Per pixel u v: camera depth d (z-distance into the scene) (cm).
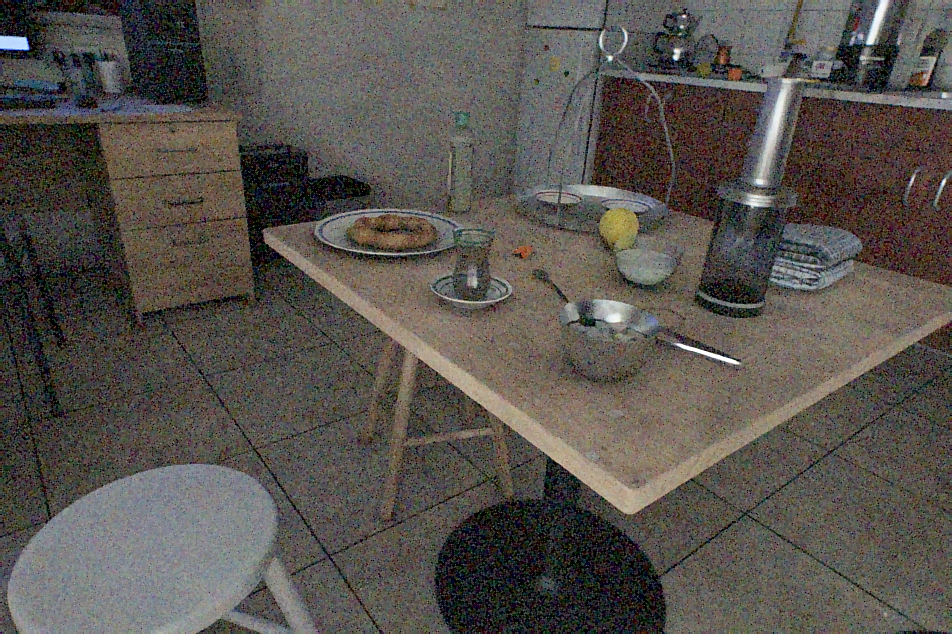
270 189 278.6
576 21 325.0
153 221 211.8
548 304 81.5
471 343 70.0
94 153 211.4
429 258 95.3
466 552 134.1
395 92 328.3
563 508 117.0
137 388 187.7
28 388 184.9
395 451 138.8
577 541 138.2
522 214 121.8
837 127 245.2
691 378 65.5
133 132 198.6
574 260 98.3
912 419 196.5
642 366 67.3
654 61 351.5
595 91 332.4
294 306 247.6
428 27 326.2
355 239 98.0
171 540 77.0
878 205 240.0
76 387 186.6
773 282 92.6
